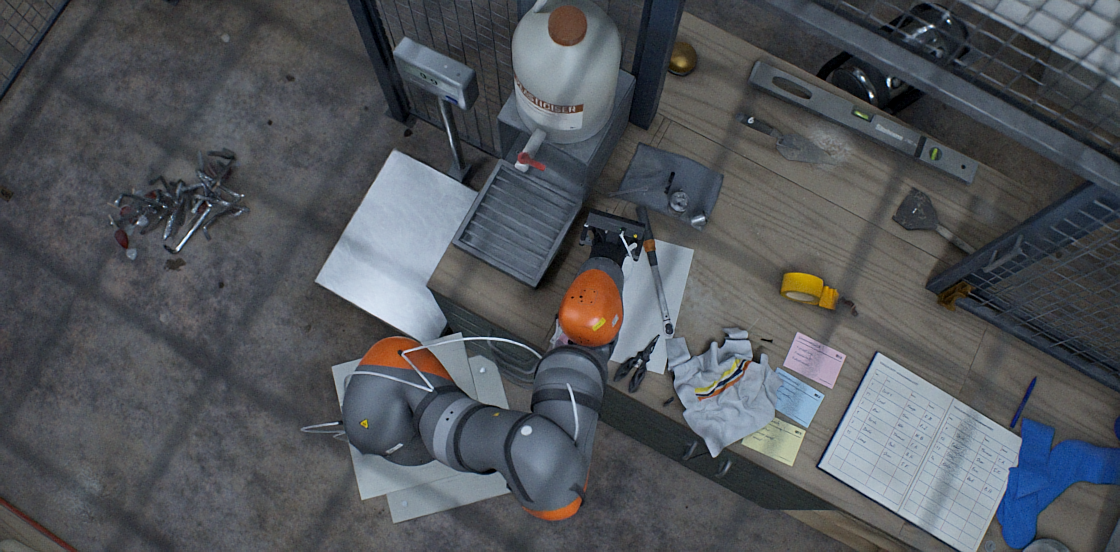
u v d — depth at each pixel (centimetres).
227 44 339.3
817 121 57.9
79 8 343.8
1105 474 209.5
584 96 179.0
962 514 207.1
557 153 230.0
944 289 216.3
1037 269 317.1
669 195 227.5
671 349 216.8
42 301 316.0
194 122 331.8
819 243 224.6
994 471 209.4
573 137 197.8
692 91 234.3
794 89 234.4
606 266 202.5
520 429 165.7
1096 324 312.1
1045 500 208.4
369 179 326.1
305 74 336.0
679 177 228.7
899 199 227.2
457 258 224.1
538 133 196.2
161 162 57.8
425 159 327.8
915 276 222.5
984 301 210.9
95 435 304.7
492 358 291.4
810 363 54.6
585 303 192.8
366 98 333.5
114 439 304.4
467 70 243.5
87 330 313.5
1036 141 143.4
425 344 55.0
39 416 306.2
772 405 212.8
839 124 231.2
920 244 224.4
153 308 315.3
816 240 224.8
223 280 317.6
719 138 231.2
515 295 221.9
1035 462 209.5
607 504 299.1
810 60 336.5
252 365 310.5
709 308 220.9
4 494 299.8
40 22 342.6
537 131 196.4
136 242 321.1
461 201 315.6
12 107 334.1
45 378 309.4
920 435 211.6
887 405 213.4
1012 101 149.7
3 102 334.6
